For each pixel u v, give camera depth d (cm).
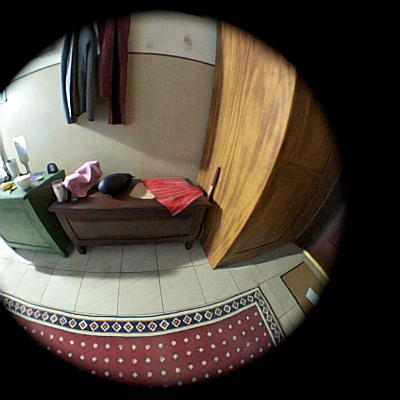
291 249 77.6
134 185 74.1
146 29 36.1
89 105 48.6
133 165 83.6
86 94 45.2
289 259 69.3
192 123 72.1
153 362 28.5
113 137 71.3
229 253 60.7
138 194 63.1
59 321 36.0
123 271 68.5
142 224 64.5
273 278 59.1
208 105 66.0
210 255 74.3
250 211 43.3
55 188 48.0
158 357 30.5
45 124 57.2
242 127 43.3
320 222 59.3
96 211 55.8
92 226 61.1
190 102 64.4
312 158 32.1
